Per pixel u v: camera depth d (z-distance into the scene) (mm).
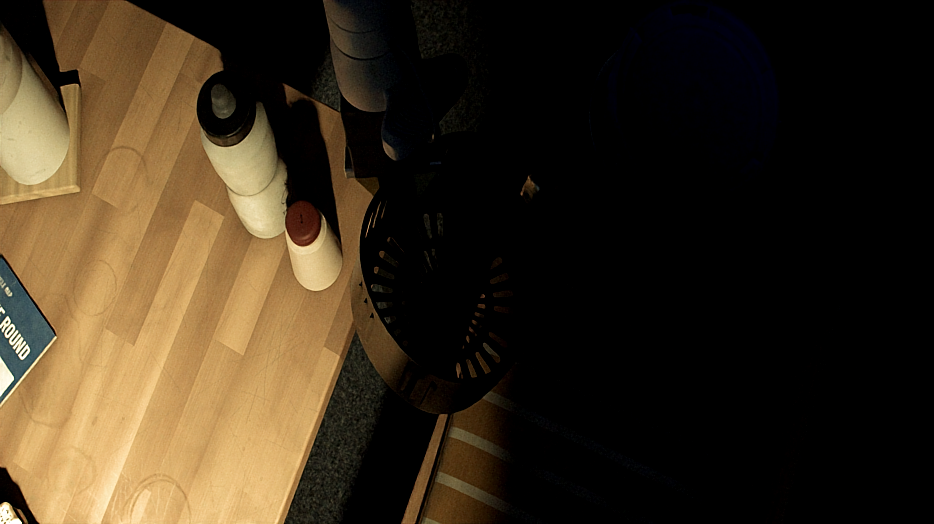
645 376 1495
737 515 1396
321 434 1942
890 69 2090
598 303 1522
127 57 1311
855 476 1066
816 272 1993
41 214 1264
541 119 2081
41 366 1218
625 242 1929
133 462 1189
